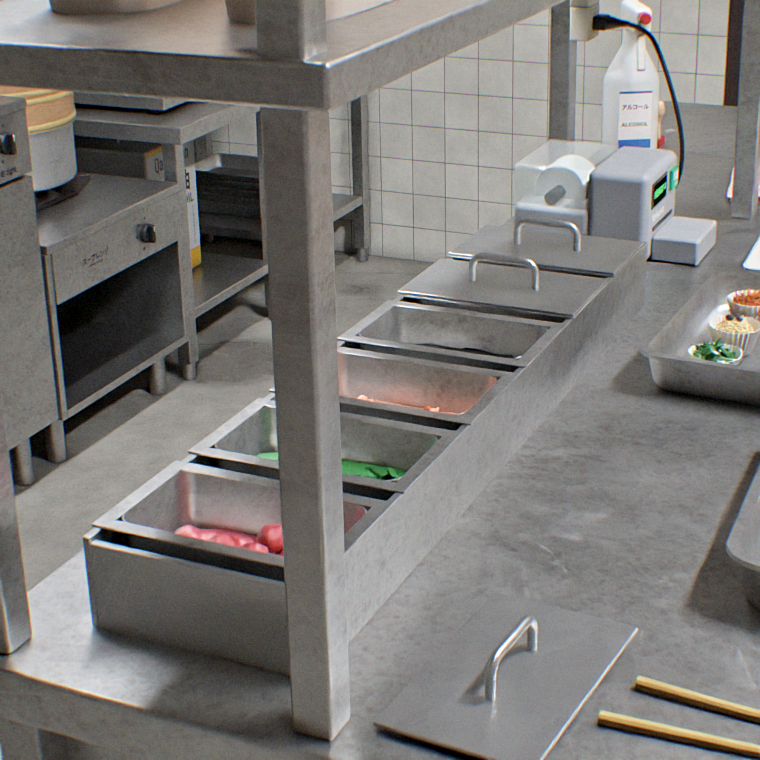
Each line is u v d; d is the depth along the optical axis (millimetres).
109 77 811
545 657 992
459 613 1058
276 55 771
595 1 1892
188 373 3672
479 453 1208
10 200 2901
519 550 1138
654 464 1266
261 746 927
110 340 3548
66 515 3044
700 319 1549
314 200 798
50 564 2863
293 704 925
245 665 1003
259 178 3894
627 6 2072
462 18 904
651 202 1721
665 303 1622
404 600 1075
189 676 993
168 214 3417
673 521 1174
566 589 1084
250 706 960
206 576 990
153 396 3591
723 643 1015
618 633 1016
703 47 3901
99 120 3497
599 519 1180
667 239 1735
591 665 982
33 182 3201
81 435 3396
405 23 857
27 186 2942
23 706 1006
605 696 962
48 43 826
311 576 883
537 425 1336
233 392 3603
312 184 794
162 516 1095
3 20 902
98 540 1033
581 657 991
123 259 3280
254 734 933
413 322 1421
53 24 883
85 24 880
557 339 1353
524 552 1135
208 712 955
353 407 1229
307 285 813
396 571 1084
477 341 1399
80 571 1122
